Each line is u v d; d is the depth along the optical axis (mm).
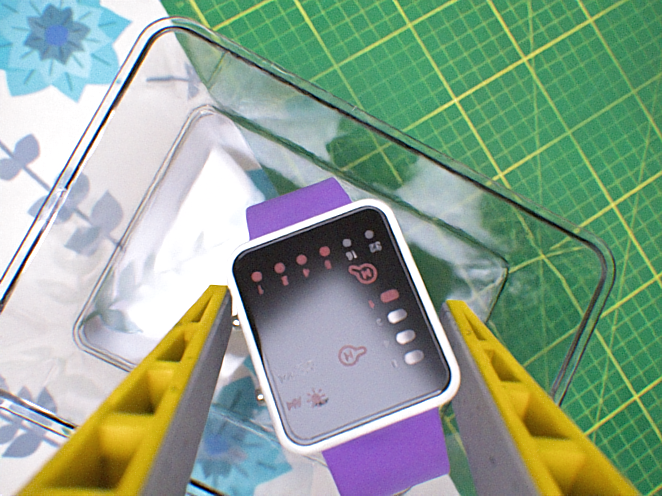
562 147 300
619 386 295
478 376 86
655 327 300
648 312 300
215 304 102
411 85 291
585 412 291
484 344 96
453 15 297
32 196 264
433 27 295
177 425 70
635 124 307
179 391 75
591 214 299
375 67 289
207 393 90
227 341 109
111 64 273
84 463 65
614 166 303
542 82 301
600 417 292
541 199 296
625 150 305
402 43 292
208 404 92
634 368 297
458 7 297
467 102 294
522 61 300
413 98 290
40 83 268
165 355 86
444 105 292
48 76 269
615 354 296
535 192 296
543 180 297
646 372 297
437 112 292
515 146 296
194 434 81
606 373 294
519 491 67
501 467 73
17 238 262
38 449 257
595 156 302
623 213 302
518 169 296
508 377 89
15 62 267
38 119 267
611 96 306
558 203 297
